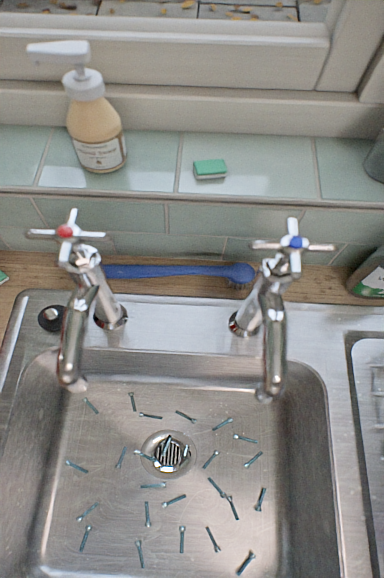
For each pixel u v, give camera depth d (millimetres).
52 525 587
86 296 389
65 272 599
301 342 545
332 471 472
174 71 438
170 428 651
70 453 633
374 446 488
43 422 593
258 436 645
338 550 436
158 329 553
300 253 324
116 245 579
